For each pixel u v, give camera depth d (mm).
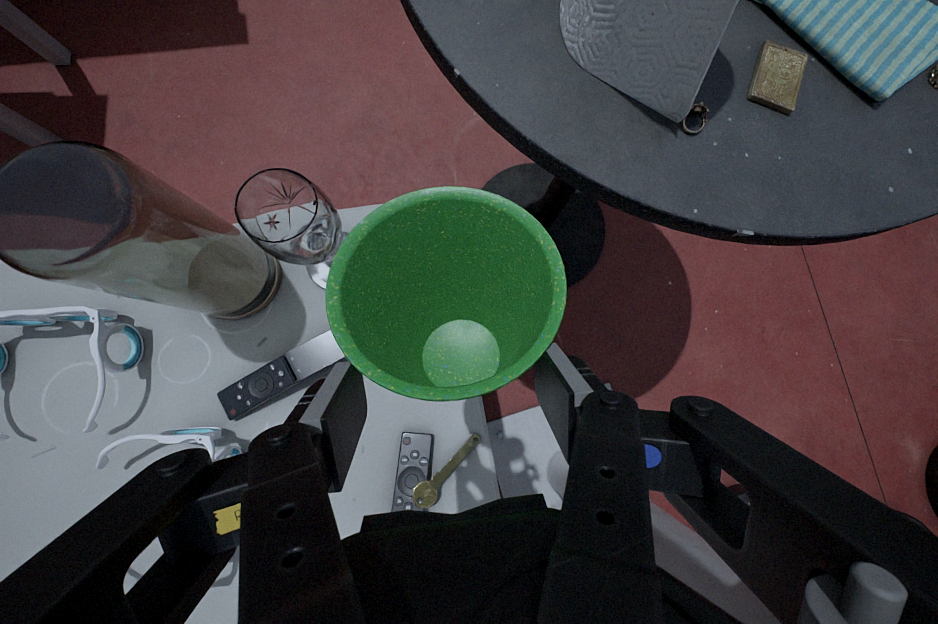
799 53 368
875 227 350
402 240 158
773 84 361
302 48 1458
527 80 348
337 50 1468
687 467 82
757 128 358
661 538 640
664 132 350
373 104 1442
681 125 352
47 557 56
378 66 1470
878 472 1357
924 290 1493
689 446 81
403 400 436
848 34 373
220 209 1330
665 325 1386
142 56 1402
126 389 415
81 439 404
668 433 84
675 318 1394
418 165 1415
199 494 74
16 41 1374
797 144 359
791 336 1418
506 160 1446
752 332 1408
